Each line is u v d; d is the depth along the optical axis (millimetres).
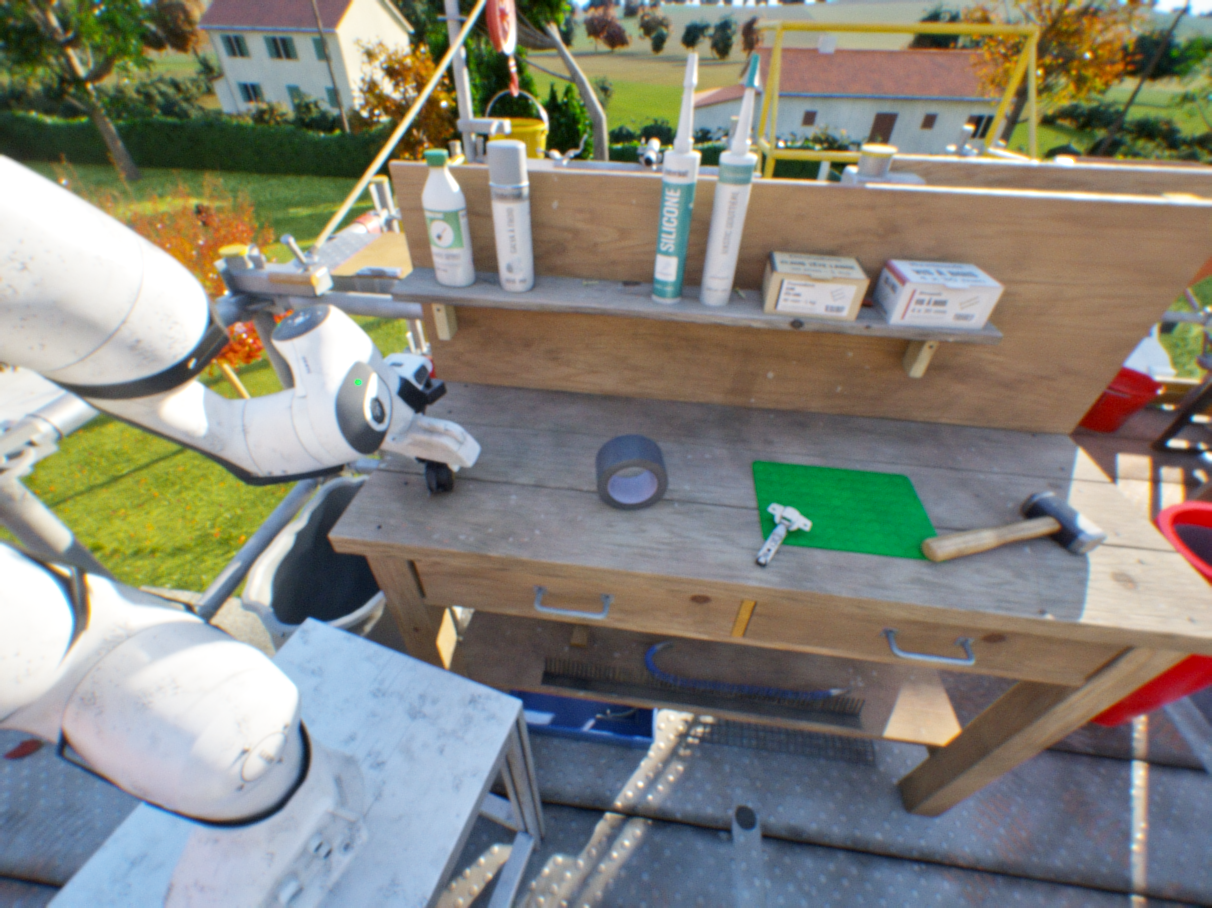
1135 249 779
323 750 589
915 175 839
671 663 1264
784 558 753
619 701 1197
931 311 776
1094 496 868
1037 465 928
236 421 531
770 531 788
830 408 1028
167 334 337
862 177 825
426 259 935
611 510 821
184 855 520
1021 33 2157
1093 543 751
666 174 724
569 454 927
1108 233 770
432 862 589
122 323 313
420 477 873
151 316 326
